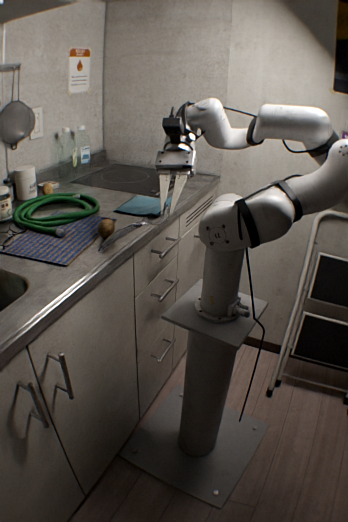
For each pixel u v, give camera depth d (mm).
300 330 1406
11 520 604
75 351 764
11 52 934
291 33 1054
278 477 1128
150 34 1267
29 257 793
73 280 725
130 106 1470
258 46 1135
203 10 1131
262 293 1632
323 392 1504
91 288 751
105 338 884
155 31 1252
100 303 821
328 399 1464
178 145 799
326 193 660
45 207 1086
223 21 1128
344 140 630
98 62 1378
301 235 1425
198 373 982
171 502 1044
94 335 828
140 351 1126
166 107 1407
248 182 1422
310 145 746
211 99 794
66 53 1179
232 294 869
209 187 1345
